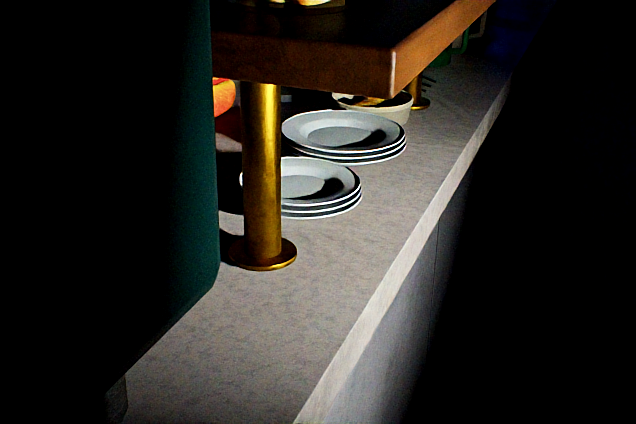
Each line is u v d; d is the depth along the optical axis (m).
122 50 0.327
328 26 0.554
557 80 4.066
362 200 0.782
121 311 0.361
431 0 0.664
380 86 0.509
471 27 1.486
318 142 0.879
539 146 2.969
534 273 2.504
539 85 2.471
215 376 0.515
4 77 0.266
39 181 0.291
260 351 0.542
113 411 0.463
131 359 0.379
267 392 0.501
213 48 0.541
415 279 1.038
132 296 0.368
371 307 0.614
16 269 0.288
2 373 0.290
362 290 0.621
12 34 0.266
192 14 0.376
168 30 0.358
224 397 0.495
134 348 0.377
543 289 2.412
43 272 0.303
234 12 0.594
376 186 0.816
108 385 0.365
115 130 0.332
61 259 0.312
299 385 0.508
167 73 0.364
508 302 2.336
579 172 3.319
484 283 1.890
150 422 0.472
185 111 0.386
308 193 0.749
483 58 1.345
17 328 0.294
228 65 0.542
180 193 0.395
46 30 0.281
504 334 2.179
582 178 3.258
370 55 0.503
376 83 0.509
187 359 0.531
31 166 0.286
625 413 1.879
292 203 0.708
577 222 2.861
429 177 0.842
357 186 0.749
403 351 1.043
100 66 0.315
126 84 0.334
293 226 0.724
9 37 0.265
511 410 1.879
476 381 1.980
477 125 1.009
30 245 0.293
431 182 0.829
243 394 0.498
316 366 0.527
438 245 1.163
